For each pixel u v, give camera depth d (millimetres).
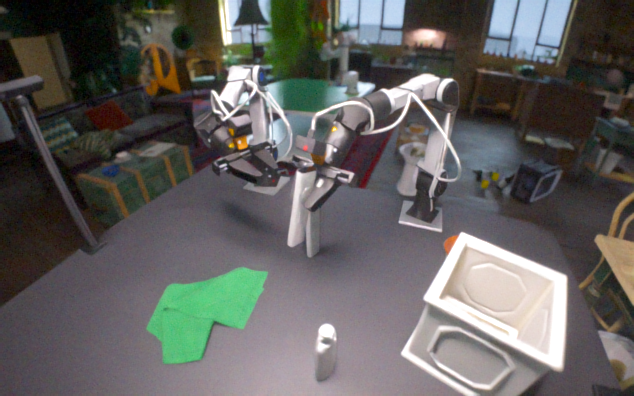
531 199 2398
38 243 1894
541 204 2477
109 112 2760
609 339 904
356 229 824
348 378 463
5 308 530
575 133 3595
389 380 459
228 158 548
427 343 446
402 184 2601
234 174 559
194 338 509
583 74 4567
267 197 972
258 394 436
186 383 443
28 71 6102
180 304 551
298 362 487
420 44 5399
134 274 652
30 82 483
